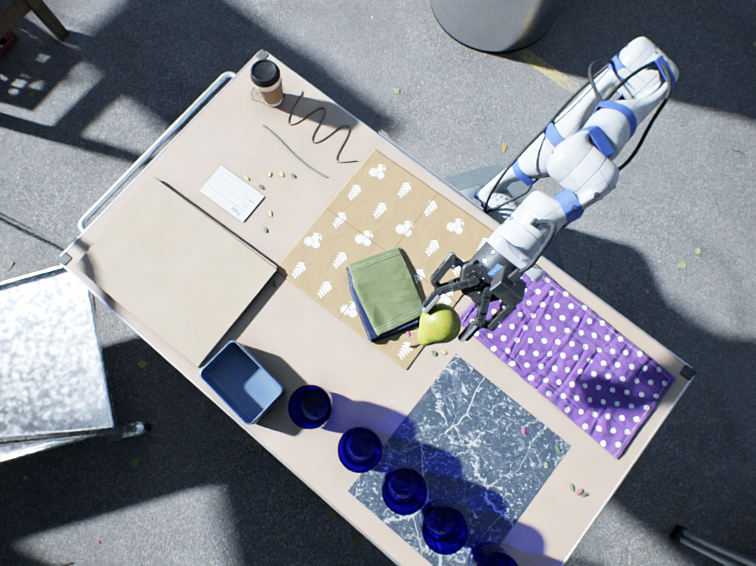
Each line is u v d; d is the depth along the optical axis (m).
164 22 2.078
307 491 1.691
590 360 1.073
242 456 1.718
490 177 1.594
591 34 2.036
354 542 1.654
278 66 1.234
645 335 1.085
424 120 1.967
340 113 1.205
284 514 1.677
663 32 2.034
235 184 1.168
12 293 1.599
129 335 1.809
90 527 1.677
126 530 1.674
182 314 1.093
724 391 1.738
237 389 1.070
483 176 1.595
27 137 1.978
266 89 1.125
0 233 1.897
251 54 2.040
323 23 2.065
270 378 1.074
